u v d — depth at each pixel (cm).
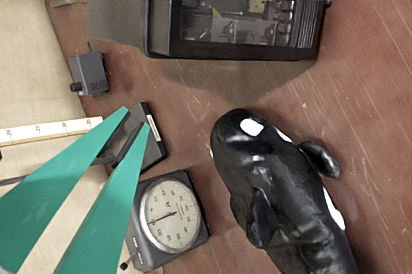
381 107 47.4
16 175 81.1
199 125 69.8
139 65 79.2
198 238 68.6
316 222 48.6
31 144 86.2
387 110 46.9
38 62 96.1
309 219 48.6
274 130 55.4
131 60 80.8
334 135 52.2
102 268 12.2
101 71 86.3
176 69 71.7
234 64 62.0
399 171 47.0
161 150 76.1
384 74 46.5
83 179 91.1
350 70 49.3
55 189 12.9
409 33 43.7
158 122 77.9
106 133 16.6
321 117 53.1
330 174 51.3
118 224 13.8
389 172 47.9
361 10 47.1
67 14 96.1
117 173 15.4
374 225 50.3
